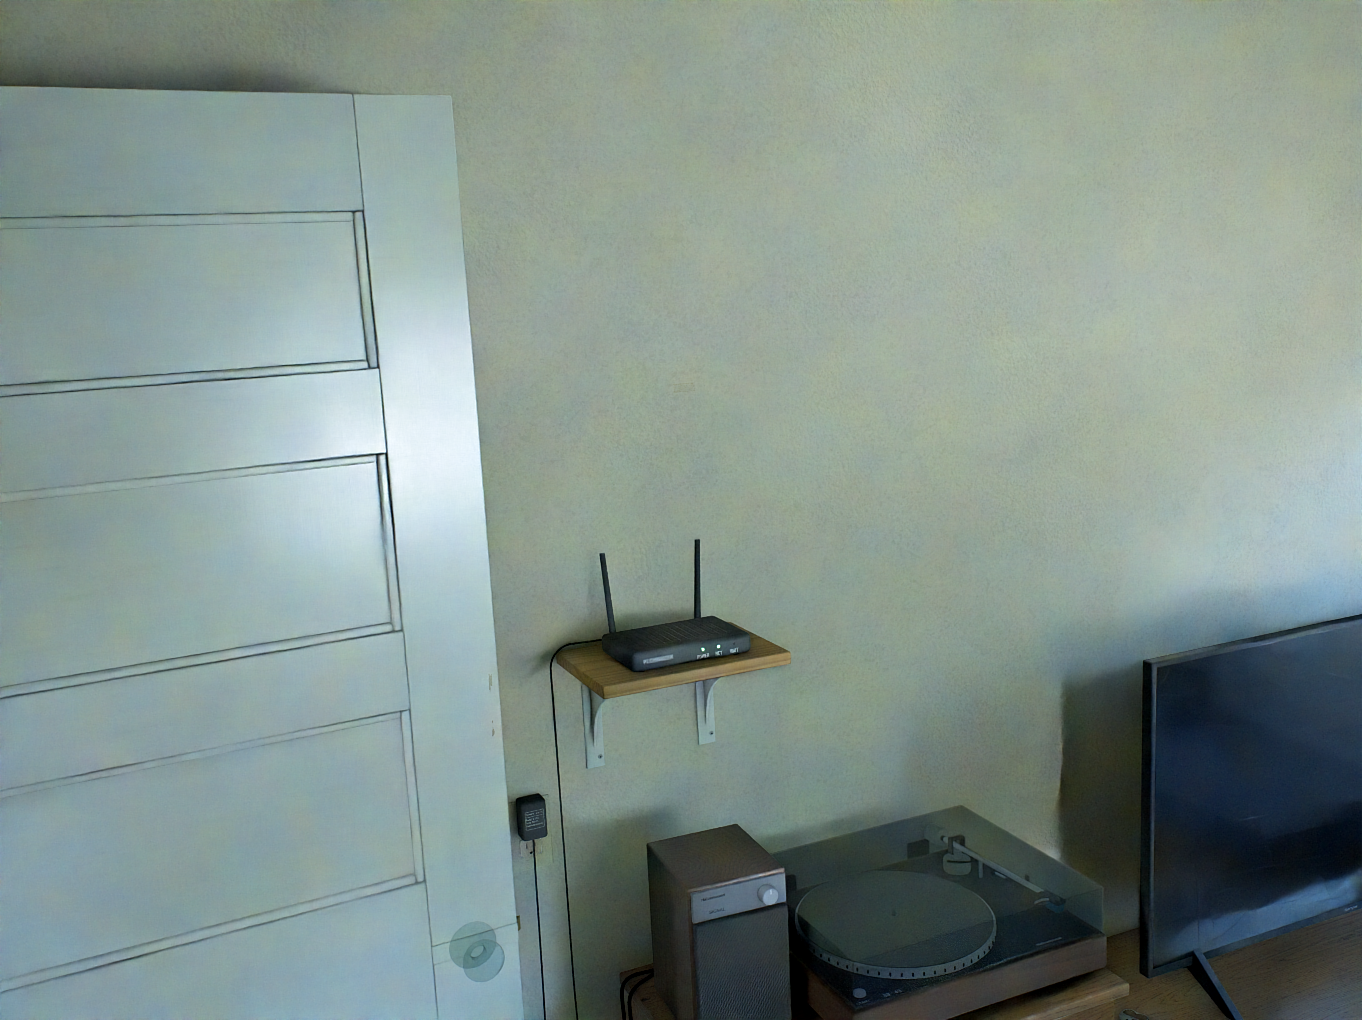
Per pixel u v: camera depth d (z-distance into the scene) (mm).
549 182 1842
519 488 1892
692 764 2084
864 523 2151
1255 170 2388
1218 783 2235
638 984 1971
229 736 1505
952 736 2296
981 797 2344
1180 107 2294
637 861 2068
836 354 2080
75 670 1433
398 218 1504
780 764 2154
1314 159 2443
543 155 1833
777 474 2068
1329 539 2617
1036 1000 1902
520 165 1821
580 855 2024
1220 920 2287
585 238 1877
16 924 1445
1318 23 2395
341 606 1553
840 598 2154
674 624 1945
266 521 1500
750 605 2084
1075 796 2439
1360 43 2445
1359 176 2498
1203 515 2466
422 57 1745
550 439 1900
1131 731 2473
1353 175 2491
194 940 1525
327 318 1497
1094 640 2400
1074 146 2212
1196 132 2317
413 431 1548
